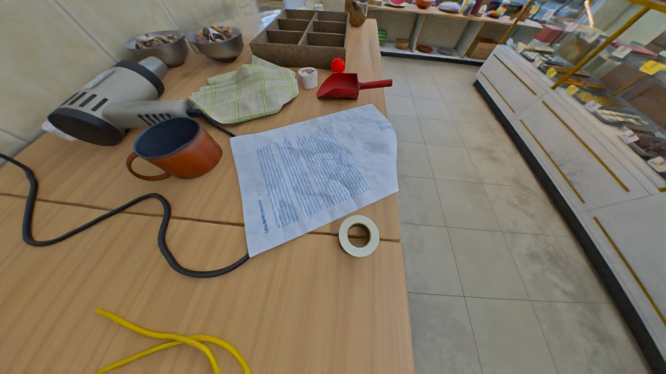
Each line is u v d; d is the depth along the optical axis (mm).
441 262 893
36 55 234
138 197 194
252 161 232
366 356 134
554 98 1152
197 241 176
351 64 427
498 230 1007
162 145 216
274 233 181
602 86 1234
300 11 536
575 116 1028
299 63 394
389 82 315
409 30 2293
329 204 207
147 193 204
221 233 183
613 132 926
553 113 1151
